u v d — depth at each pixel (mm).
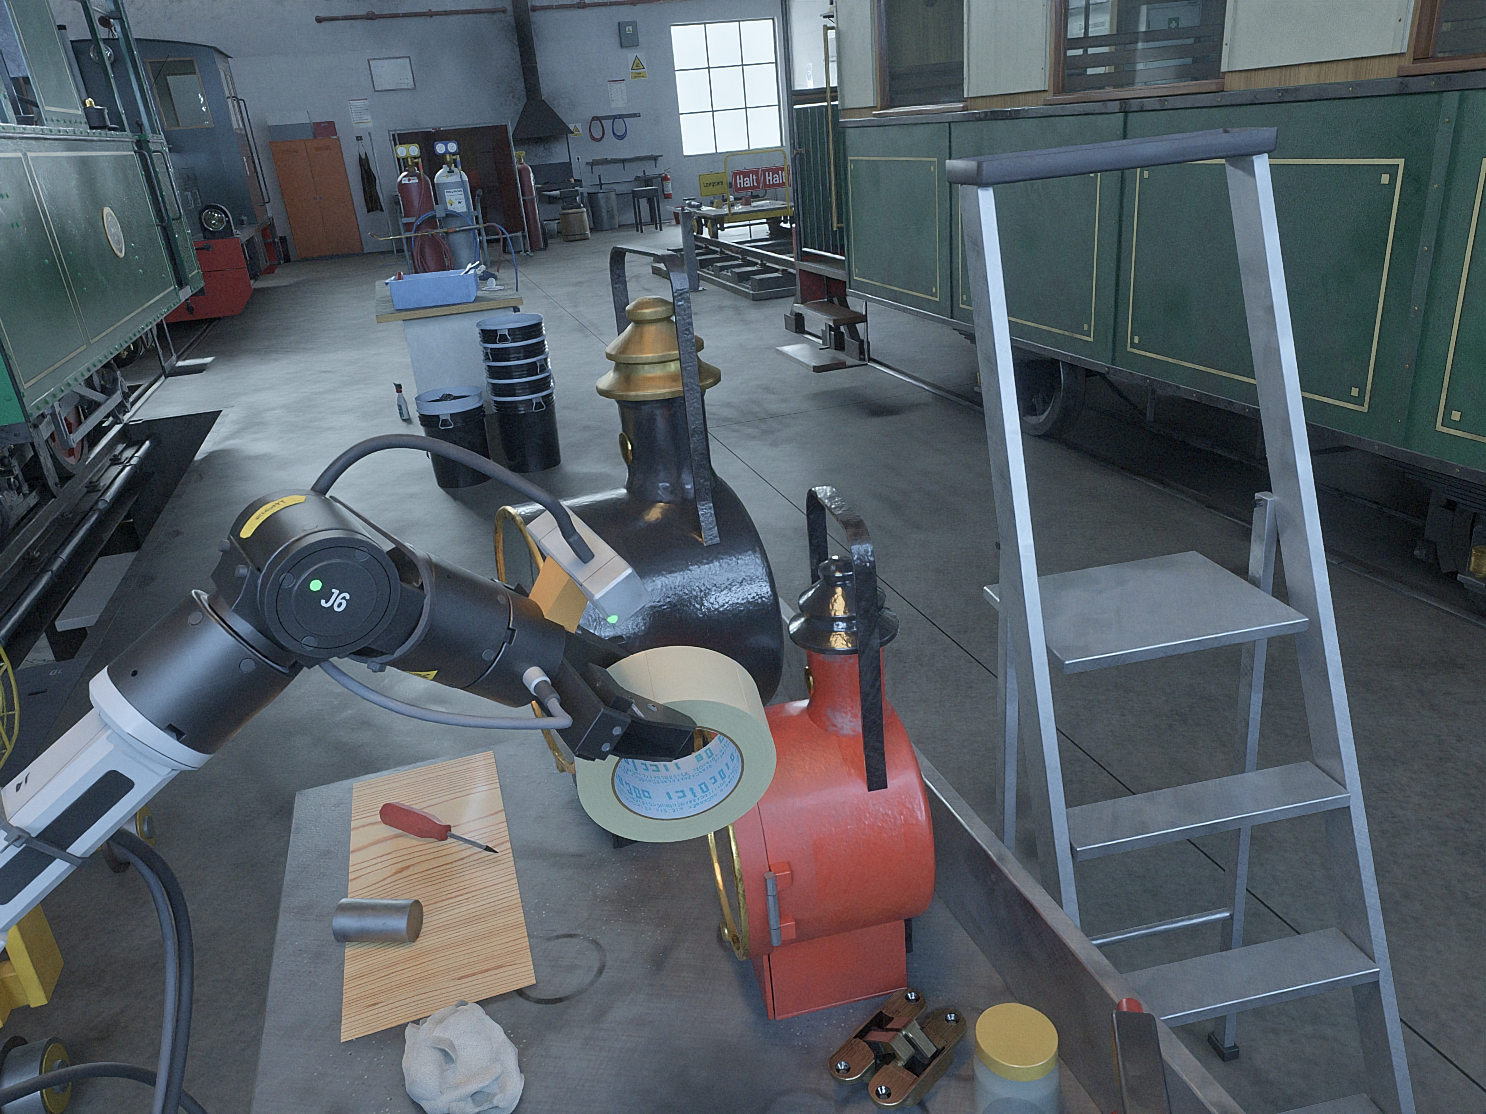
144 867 575
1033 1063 760
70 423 6285
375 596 481
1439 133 2509
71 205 4713
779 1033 918
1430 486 3062
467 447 5293
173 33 16313
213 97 12154
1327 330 2913
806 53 18487
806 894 832
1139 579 1595
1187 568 1616
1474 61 2399
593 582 540
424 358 5643
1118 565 1647
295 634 467
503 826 1223
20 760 3217
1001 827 1616
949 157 4639
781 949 904
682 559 1059
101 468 6695
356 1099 896
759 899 820
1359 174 2733
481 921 1078
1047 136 3943
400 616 495
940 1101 844
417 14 17081
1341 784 1473
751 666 1095
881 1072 833
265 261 12736
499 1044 887
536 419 5407
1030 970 893
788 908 834
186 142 12218
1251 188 1435
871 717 820
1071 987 829
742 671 664
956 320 4856
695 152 19293
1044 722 1391
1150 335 3602
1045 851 1429
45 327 4046
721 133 19322
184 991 611
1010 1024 792
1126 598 1540
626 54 18286
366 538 476
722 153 19290
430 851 1192
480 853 1180
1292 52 2859
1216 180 3193
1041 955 868
